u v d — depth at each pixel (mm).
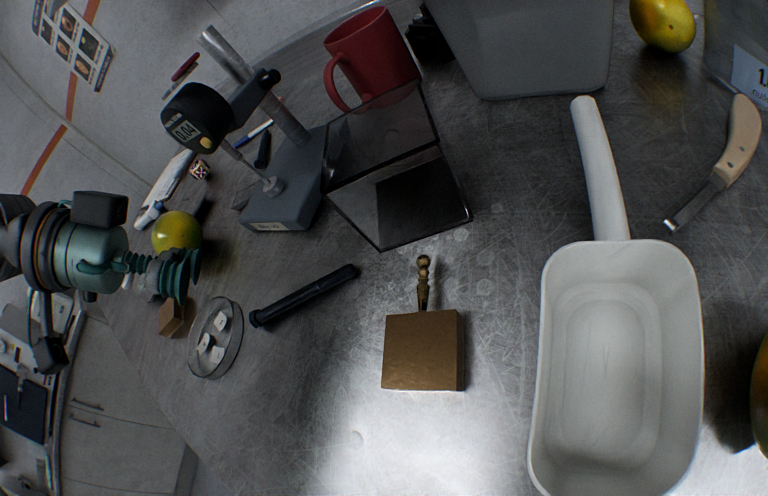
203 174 512
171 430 1189
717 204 118
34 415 573
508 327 160
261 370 231
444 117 273
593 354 128
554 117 211
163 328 318
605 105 192
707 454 70
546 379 117
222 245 364
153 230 338
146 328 387
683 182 137
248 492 179
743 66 90
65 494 546
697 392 68
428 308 190
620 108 183
